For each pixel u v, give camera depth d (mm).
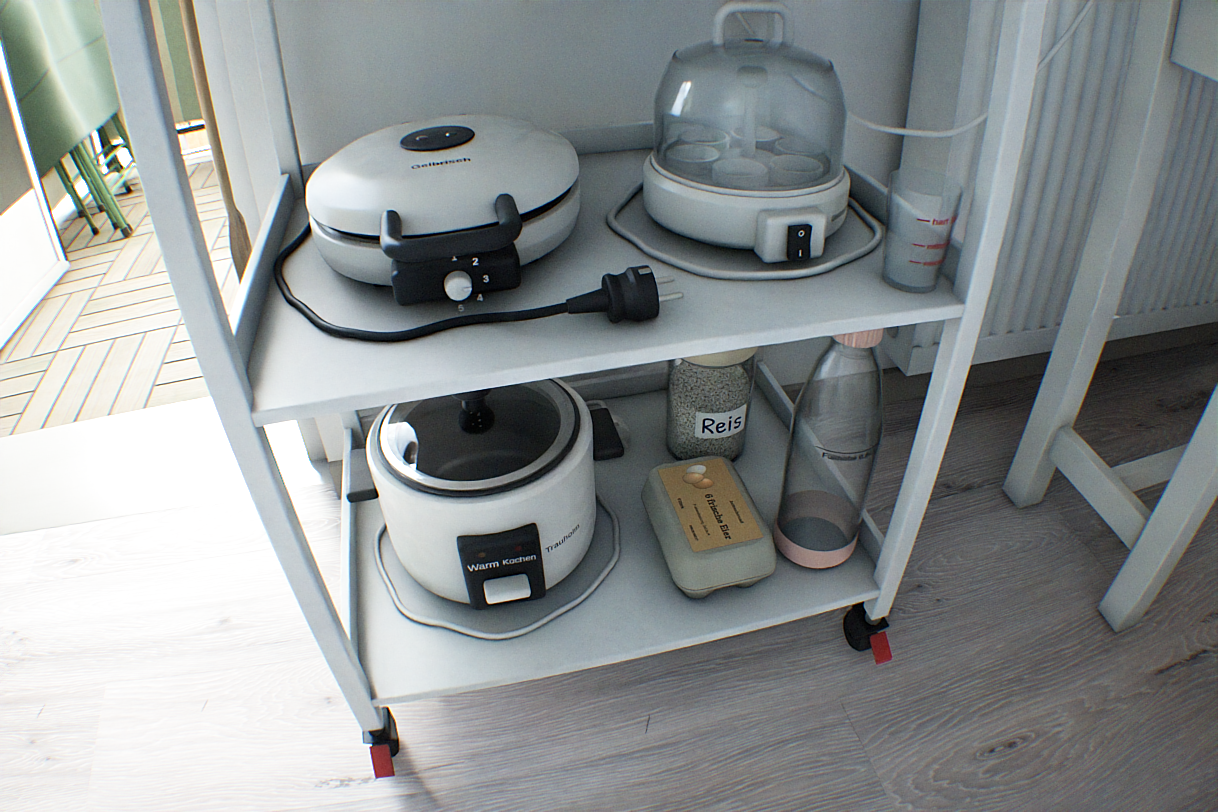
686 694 799
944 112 807
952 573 915
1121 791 652
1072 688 763
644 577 772
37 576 912
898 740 738
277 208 649
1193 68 580
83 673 792
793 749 740
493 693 803
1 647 809
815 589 752
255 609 889
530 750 748
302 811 682
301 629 867
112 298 1568
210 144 568
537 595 707
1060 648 809
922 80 831
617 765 734
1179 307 1088
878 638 783
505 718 779
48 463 1103
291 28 688
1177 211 958
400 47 732
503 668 687
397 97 763
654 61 807
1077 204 909
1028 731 728
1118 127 691
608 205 689
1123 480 838
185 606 887
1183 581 867
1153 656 781
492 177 530
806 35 824
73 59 1737
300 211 713
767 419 970
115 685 784
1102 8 737
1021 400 1196
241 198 850
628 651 701
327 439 1000
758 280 571
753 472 892
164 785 688
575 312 511
